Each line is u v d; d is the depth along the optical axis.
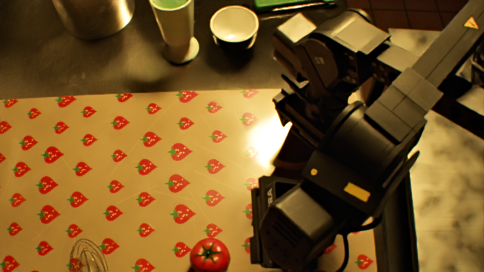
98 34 1.009
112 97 0.958
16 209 0.869
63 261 0.824
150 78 0.973
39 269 0.819
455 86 0.511
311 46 0.606
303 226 0.473
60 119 0.944
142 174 0.885
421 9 2.163
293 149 0.796
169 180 0.877
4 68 1.009
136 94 0.958
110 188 0.877
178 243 0.828
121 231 0.842
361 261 0.796
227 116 0.925
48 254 0.830
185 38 0.929
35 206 0.869
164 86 0.962
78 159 0.905
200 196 0.861
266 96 0.939
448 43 0.494
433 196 0.944
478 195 0.938
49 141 0.925
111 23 0.997
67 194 0.876
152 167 0.890
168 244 0.828
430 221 0.923
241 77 0.961
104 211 0.859
